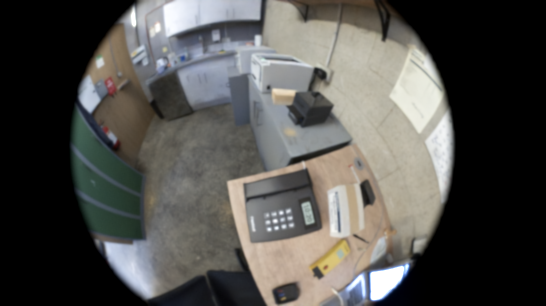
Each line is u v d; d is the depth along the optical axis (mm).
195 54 1232
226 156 1240
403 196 172
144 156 1127
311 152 441
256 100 823
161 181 974
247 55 788
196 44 1092
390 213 225
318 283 138
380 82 237
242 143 1352
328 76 509
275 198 290
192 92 1374
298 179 271
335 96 553
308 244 241
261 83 610
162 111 1332
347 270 143
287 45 799
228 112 1680
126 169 606
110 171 342
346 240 226
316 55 551
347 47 306
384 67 178
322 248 226
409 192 141
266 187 276
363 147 439
